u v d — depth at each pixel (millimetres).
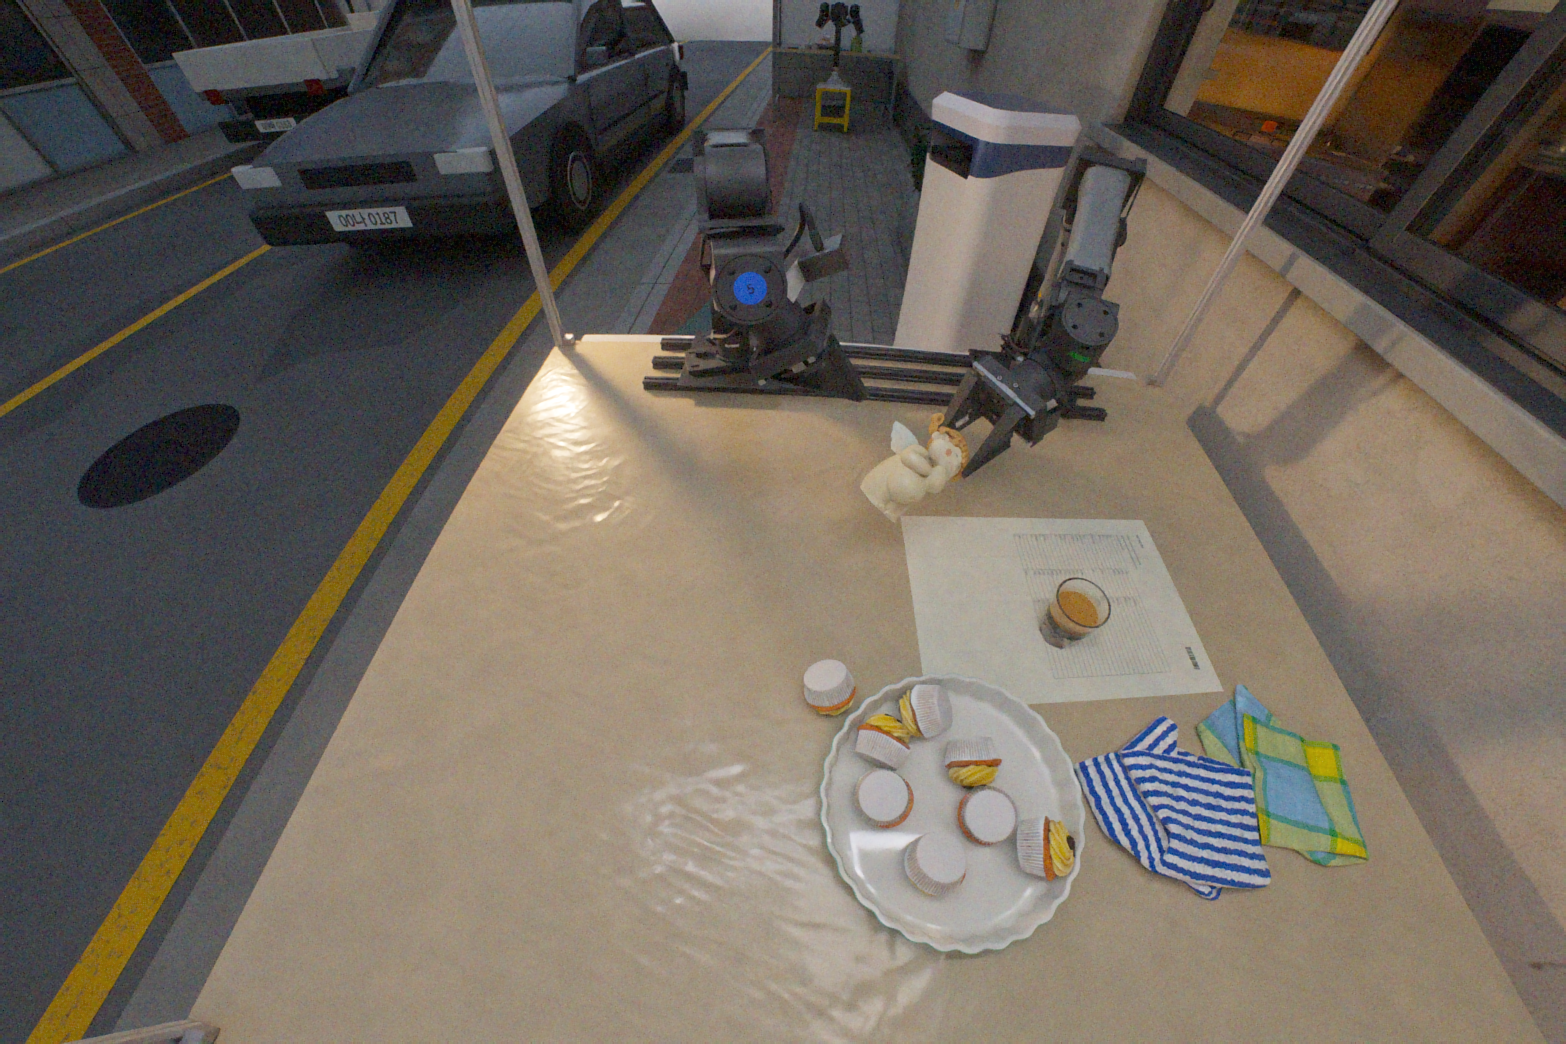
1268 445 926
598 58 2977
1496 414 525
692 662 629
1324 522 799
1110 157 600
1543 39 516
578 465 836
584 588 688
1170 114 1298
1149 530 792
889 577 721
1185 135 1244
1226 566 749
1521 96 547
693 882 472
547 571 702
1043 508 813
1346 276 739
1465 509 587
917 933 426
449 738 545
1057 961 432
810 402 958
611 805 515
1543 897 471
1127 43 1350
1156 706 602
